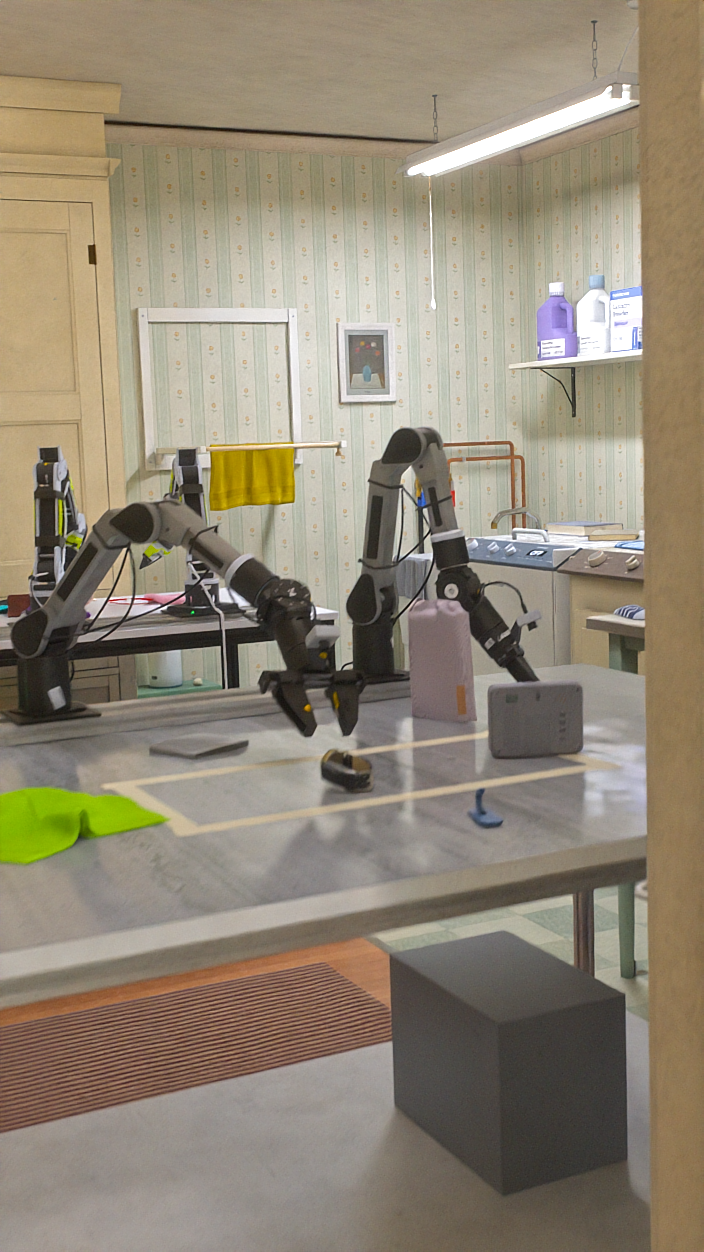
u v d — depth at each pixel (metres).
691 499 0.995
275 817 1.750
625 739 2.119
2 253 4.554
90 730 2.284
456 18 4.024
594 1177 2.162
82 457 4.722
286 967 3.708
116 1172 2.229
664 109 0.985
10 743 2.231
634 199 5.254
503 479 5.992
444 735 2.193
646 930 3.885
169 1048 3.222
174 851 1.621
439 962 2.331
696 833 1.022
